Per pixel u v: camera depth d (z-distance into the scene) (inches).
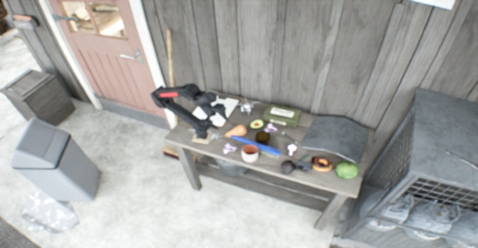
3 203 82.98
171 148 96.94
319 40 55.47
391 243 72.92
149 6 64.41
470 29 40.66
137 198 86.94
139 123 111.78
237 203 85.60
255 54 64.70
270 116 67.71
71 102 113.87
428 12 42.03
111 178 92.52
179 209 84.19
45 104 101.78
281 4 52.10
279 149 63.17
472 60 44.55
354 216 74.41
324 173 58.09
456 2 38.49
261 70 67.83
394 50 50.36
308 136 65.25
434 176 38.19
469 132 44.25
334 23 50.98
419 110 48.71
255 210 83.68
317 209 73.81
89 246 74.00
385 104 61.00
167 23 67.08
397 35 47.80
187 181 91.79
